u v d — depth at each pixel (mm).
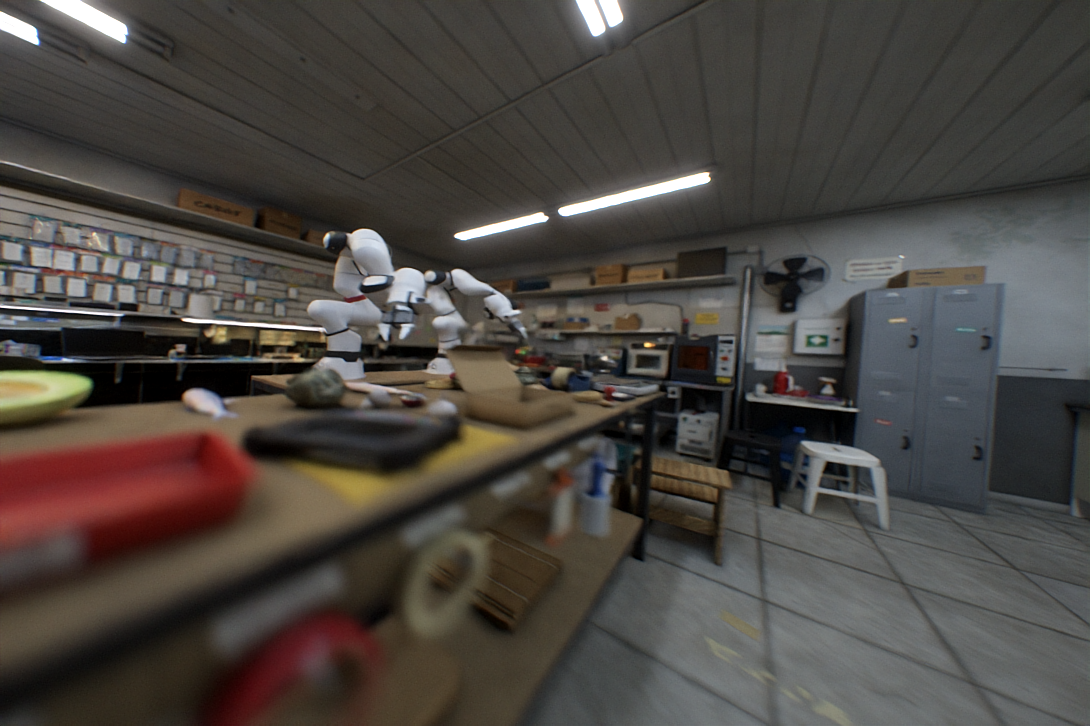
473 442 483
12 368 1620
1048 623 1036
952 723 730
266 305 2866
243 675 204
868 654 894
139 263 2240
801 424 2563
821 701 764
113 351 2083
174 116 1743
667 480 1665
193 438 347
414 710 494
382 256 1005
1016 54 1185
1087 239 1871
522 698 586
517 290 3960
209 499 229
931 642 943
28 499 263
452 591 356
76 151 2019
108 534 194
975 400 1828
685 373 2608
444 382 1067
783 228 2692
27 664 141
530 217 2746
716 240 2975
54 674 147
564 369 1045
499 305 1412
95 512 188
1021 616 1061
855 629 977
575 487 985
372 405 735
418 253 4104
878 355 2058
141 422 509
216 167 2251
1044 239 1955
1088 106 1398
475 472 375
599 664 829
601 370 3033
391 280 877
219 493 233
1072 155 1714
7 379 485
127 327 2226
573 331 3509
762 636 936
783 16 1093
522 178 2206
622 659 845
